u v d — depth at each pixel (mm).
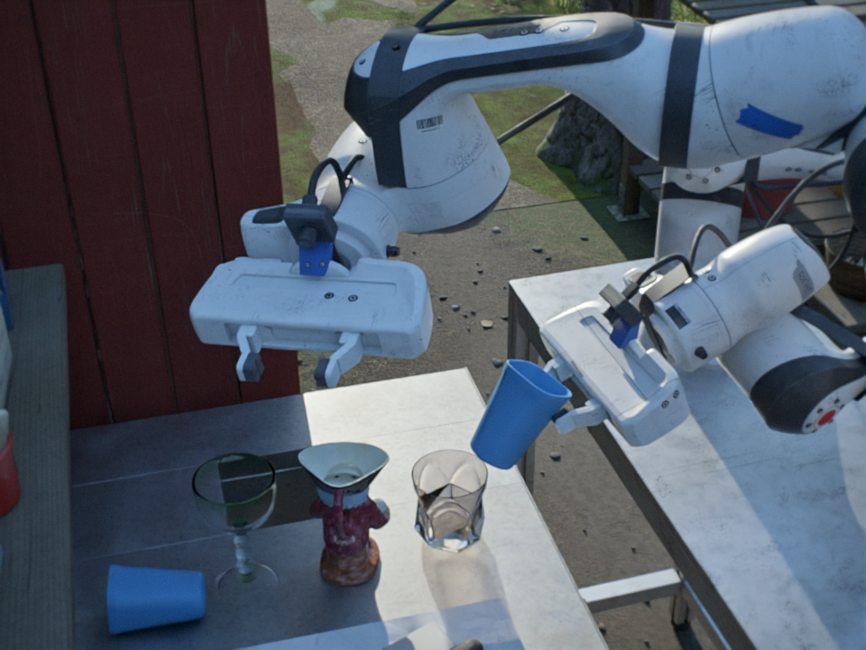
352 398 1713
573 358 1280
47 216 1584
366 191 1101
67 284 1640
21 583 1010
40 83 1494
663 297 1256
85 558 1454
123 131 1550
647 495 1558
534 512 1508
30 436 1175
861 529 1480
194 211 1630
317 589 1405
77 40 1478
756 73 938
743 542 1465
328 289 1049
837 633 1341
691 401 1703
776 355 1283
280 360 1784
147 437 1647
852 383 1284
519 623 1356
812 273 1253
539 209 4049
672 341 1247
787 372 1268
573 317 1328
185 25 1500
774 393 1272
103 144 1552
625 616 2531
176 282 1678
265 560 1446
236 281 1072
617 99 983
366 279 1048
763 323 1263
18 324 1343
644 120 984
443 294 3610
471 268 3733
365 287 1045
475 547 1458
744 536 1473
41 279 1424
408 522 1497
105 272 1644
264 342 1052
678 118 969
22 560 1033
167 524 1501
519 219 3993
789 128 952
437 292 3620
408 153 1065
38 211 1577
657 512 1541
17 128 1515
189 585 1344
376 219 1090
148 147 1569
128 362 1724
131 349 1715
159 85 1531
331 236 1033
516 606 1377
